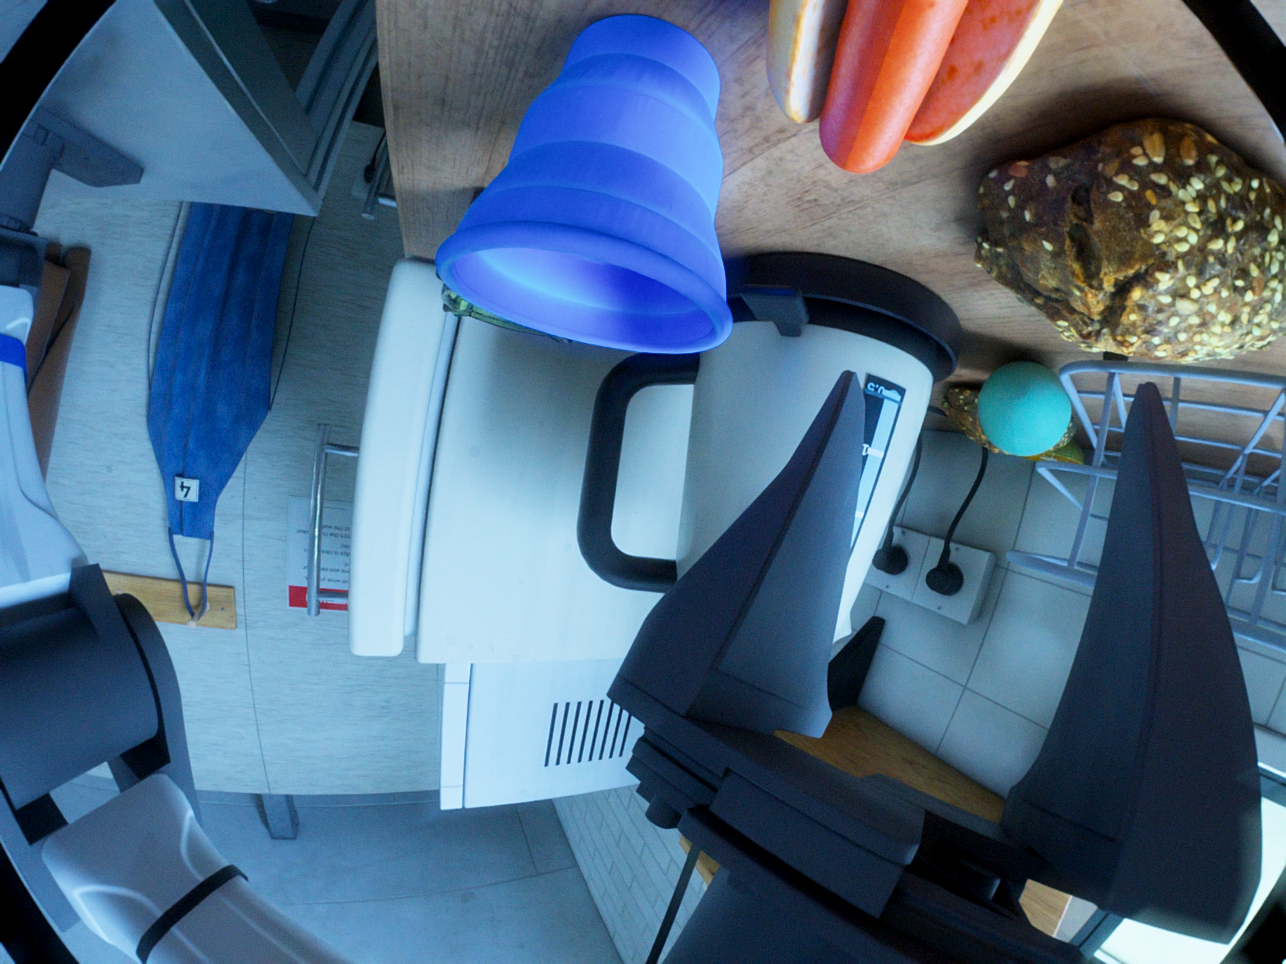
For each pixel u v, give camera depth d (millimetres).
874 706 519
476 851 1241
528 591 394
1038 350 194
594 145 74
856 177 121
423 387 315
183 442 687
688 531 258
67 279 438
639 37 76
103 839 67
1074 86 54
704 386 244
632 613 457
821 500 84
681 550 267
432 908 979
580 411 381
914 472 452
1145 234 60
